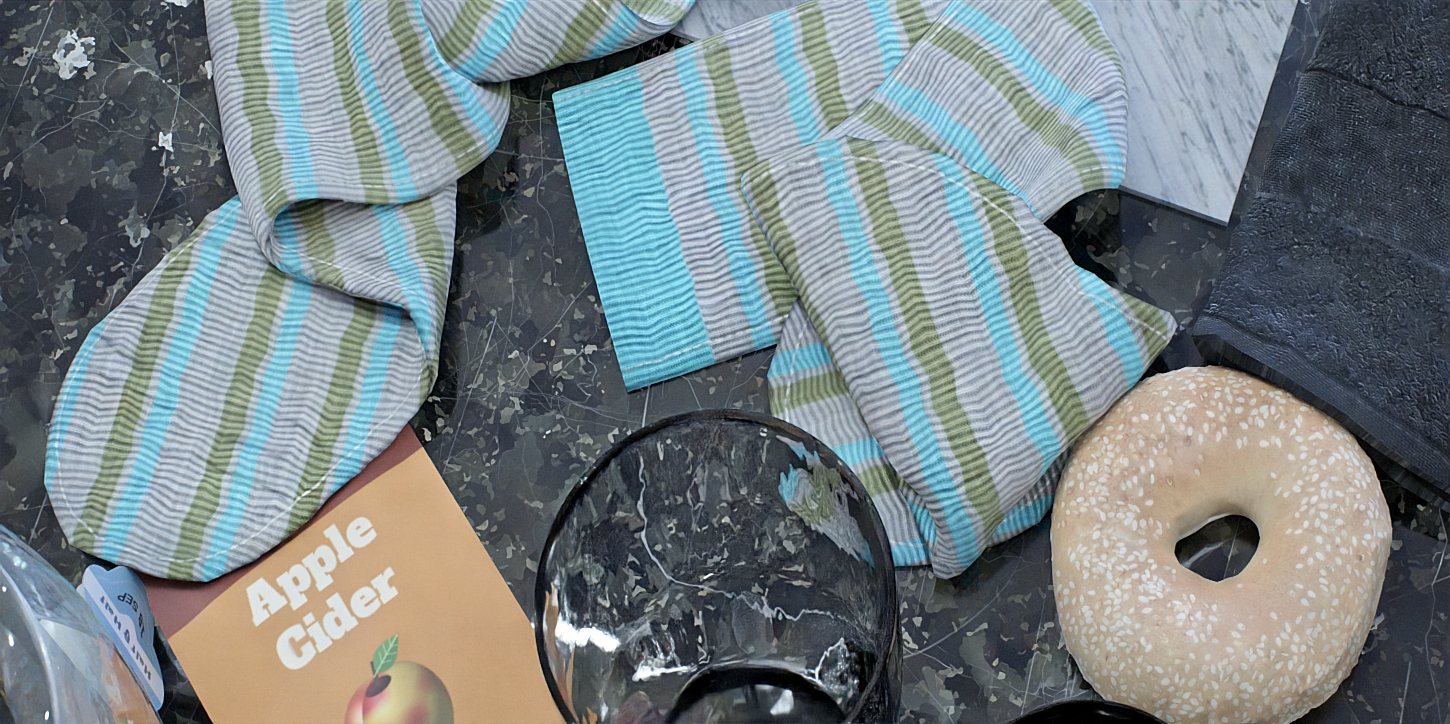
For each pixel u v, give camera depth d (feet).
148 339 2.600
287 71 2.662
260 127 2.625
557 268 2.615
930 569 2.483
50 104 2.724
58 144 2.708
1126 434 2.419
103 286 2.652
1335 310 2.462
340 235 2.607
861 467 2.500
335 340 2.594
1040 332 2.449
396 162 2.612
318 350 2.592
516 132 2.667
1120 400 2.450
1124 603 2.364
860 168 2.481
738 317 2.567
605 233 2.604
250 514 2.532
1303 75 2.566
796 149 2.502
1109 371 2.430
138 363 2.594
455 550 2.520
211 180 2.680
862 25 2.643
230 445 2.567
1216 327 2.433
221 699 2.493
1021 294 2.454
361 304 2.607
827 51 2.638
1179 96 2.606
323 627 2.498
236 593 2.517
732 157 2.622
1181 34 2.628
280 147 2.607
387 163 2.615
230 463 2.559
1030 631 2.455
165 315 2.607
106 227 2.673
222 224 2.645
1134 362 2.438
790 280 2.574
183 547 2.524
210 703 2.493
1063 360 2.431
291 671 2.487
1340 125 2.533
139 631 2.492
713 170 2.620
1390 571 2.444
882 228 2.467
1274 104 2.604
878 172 2.477
